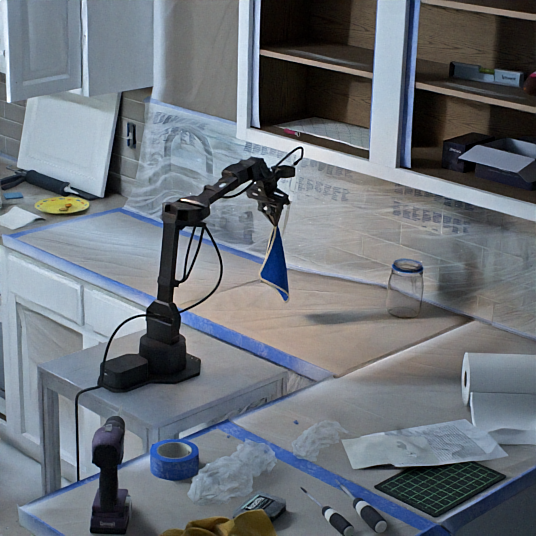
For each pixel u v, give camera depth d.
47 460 3.556
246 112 3.998
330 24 4.079
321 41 4.086
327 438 3.163
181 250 4.439
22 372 4.739
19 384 4.743
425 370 3.559
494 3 3.372
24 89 4.353
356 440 3.150
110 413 3.291
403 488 2.937
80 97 5.047
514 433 3.207
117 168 5.023
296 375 3.633
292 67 4.138
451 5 3.391
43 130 5.195
